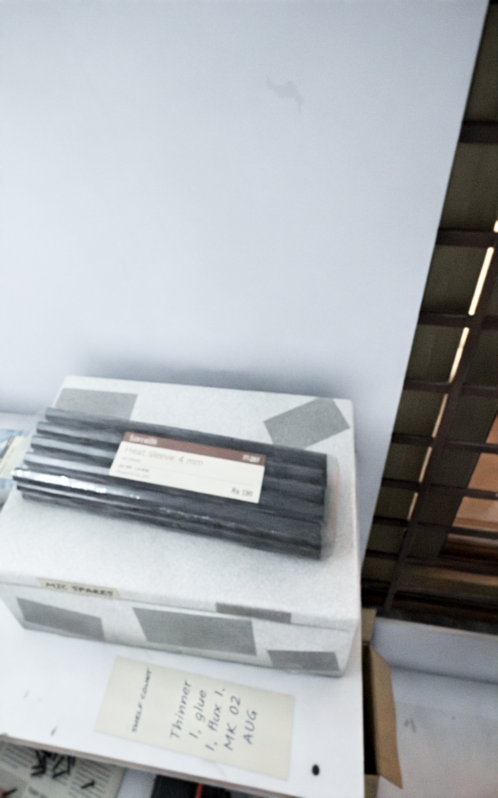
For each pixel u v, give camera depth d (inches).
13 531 18.11
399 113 15.56
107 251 20.47
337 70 15.10
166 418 21.27
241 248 19.39
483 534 29.14
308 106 15.85
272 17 14.53
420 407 25.57
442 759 37.19
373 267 18.99
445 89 14.96
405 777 36.58
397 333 20.69
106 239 20.12
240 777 17.17
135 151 17.67
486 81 15.94
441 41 14.23
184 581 16.70
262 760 17.42
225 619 17.05
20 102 17.25
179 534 17.81
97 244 20.34
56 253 20.94
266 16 14.54
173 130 17.00
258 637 17.59
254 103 16.06
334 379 22.81
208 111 16.43
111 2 14.95
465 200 18.36
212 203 18.42
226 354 22.92
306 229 18.47
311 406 21.41
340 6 14.10
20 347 24.82
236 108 16.24
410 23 14.09
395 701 39.71
